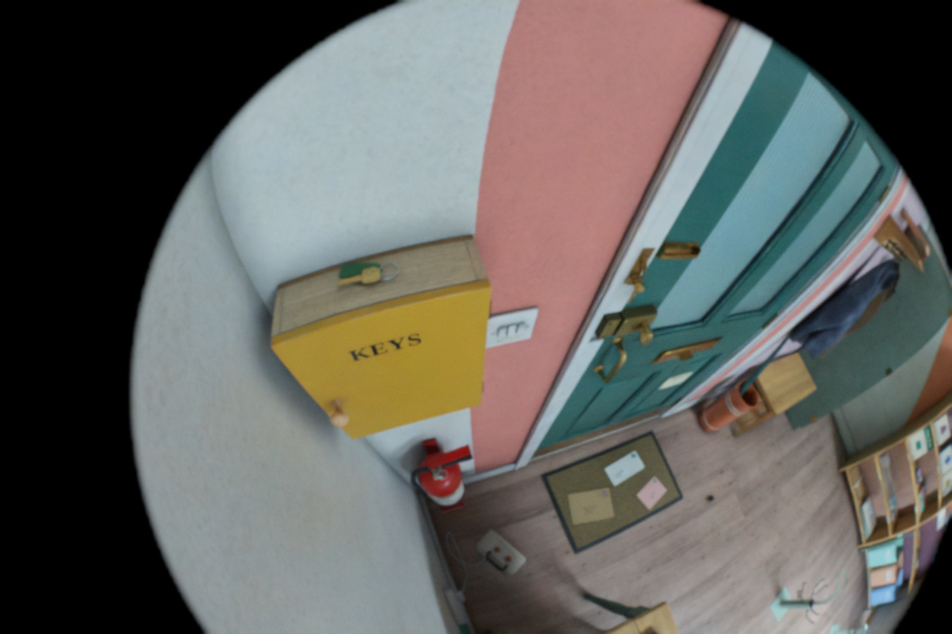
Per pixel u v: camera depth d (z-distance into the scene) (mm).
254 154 134
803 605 1393
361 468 623
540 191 335
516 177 306
